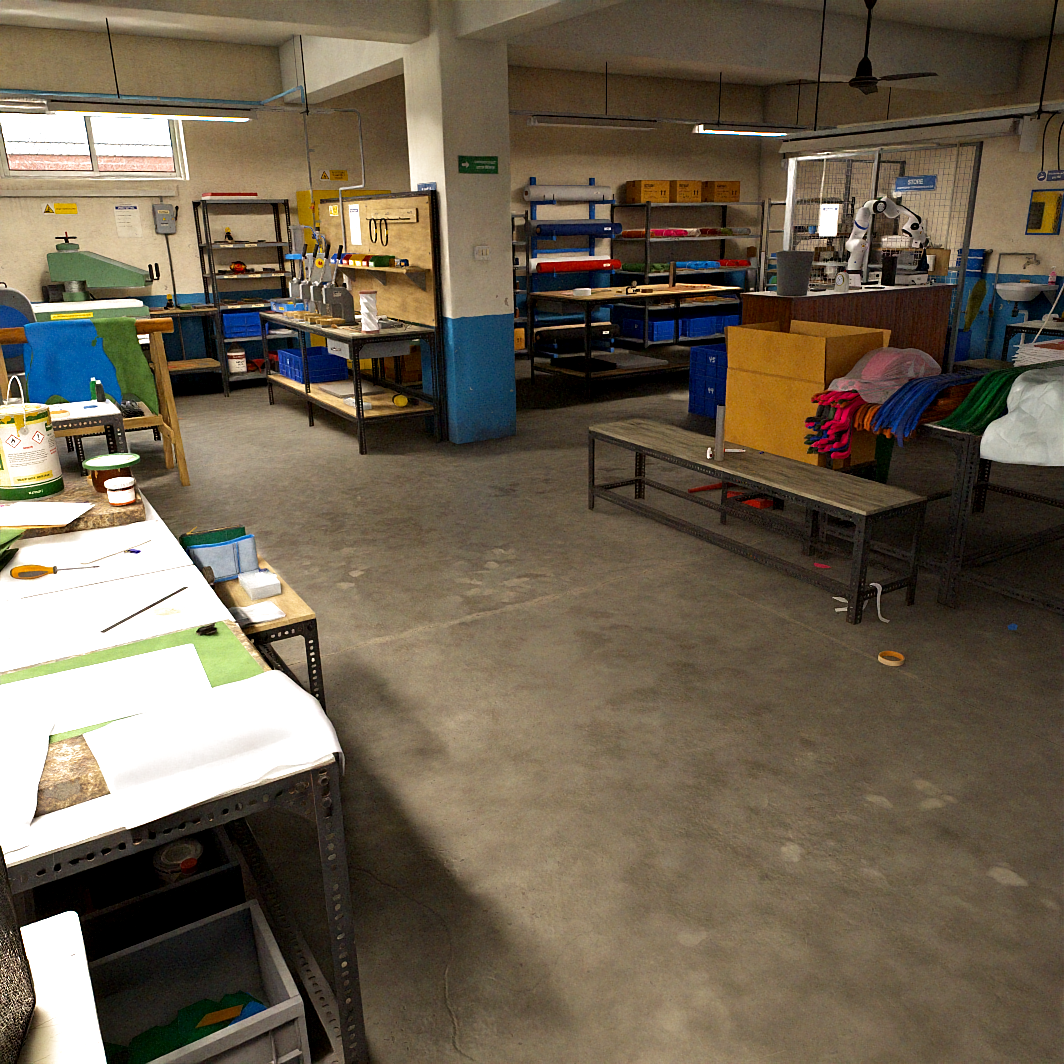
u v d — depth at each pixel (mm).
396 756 2672
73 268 7490
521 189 9967
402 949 1963
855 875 2159
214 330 8670
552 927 2016
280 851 2276
